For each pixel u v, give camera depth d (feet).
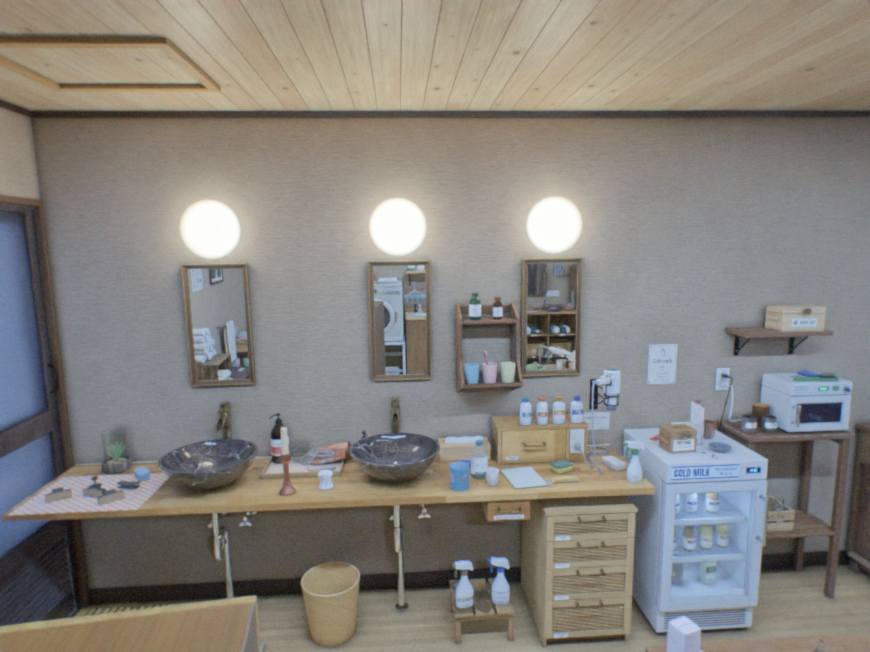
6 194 7.651
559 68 6.579
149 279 8.657
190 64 6.082
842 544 10.159
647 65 6.517
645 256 9.109
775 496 9.923
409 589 9.654
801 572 9.978
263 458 9.179
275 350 8.952
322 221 8.692
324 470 8.019
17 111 7.867
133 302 8.694
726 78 7.081
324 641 8.264
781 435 8.771
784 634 8.410
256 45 5.690
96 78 6.694
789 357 9.539
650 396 9.484
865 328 9.548
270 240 8.685
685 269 9.185
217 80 6.845
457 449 8.943
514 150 8.717
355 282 8.869
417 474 7.971
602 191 8.903
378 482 8.174
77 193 8.398
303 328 8.927
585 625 8.173
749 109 8.756
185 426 9.045
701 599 8.243
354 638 8.463
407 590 9.627
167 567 9.391
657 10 4.982
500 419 9.115
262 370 8.987
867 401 9.758
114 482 8.303
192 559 9.398
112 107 8.053
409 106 8.251
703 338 9.387
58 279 8.569
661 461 8.048
